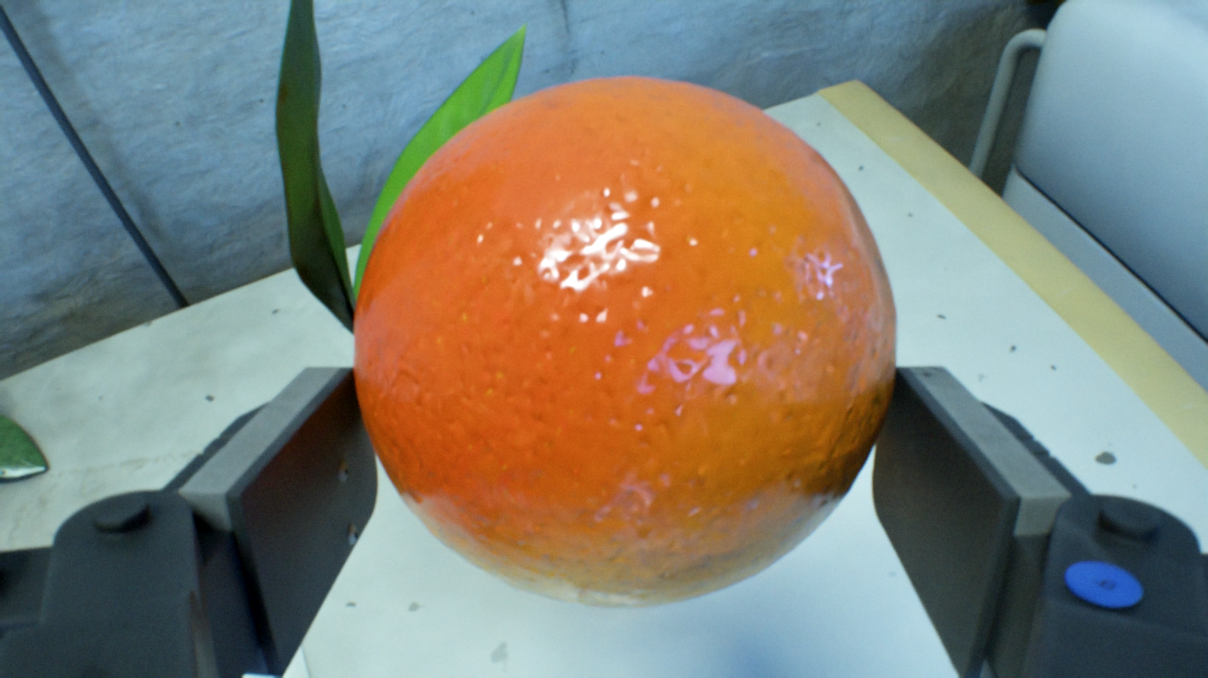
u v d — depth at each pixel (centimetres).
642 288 7.3
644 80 9.1
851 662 25.4
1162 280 40.3
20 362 51.9
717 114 8.4
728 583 9.0
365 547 30.2
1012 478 7.1
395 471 8.9
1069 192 45.0
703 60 57.4
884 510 10.2
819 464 8.0
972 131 74.7
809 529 8.9
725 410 7.4
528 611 27.9
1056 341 33.1
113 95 42.7
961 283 35.9
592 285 7.3
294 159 8.6
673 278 7.3
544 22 50.6
